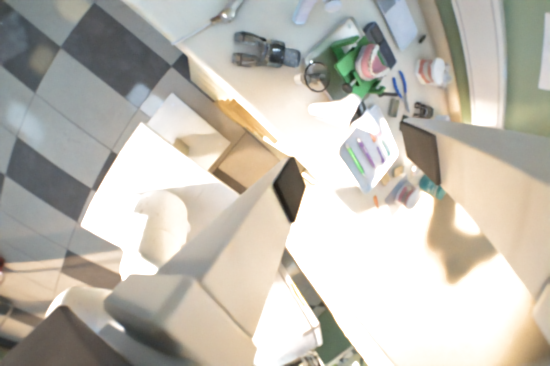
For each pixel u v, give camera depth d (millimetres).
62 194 868
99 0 584
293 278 2076
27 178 719
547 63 202
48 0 447
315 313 2748
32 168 722
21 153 660
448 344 401
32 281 886
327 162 448
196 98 1041
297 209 81
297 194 86
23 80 542
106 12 633
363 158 488
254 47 290
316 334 1025
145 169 412
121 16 679
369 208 593
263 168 1398
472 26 279
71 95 720
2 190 639
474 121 493
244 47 284
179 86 974
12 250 754
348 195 523
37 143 700
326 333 2590
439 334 439
